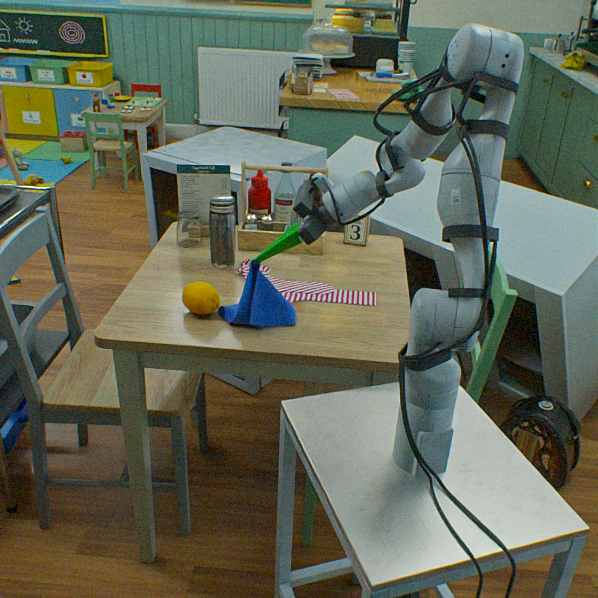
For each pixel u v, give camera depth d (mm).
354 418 1270
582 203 3840
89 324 2906
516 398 2492
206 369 1492
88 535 1879
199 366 1490
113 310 1525
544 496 1107
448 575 987
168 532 1901
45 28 5389
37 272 3334
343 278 1725
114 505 1983
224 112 5504
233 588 1745
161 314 1518
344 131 2987
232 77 5364
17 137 5498
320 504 2022
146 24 5327
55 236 1860
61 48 5452
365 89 3154
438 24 5143
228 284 1666
